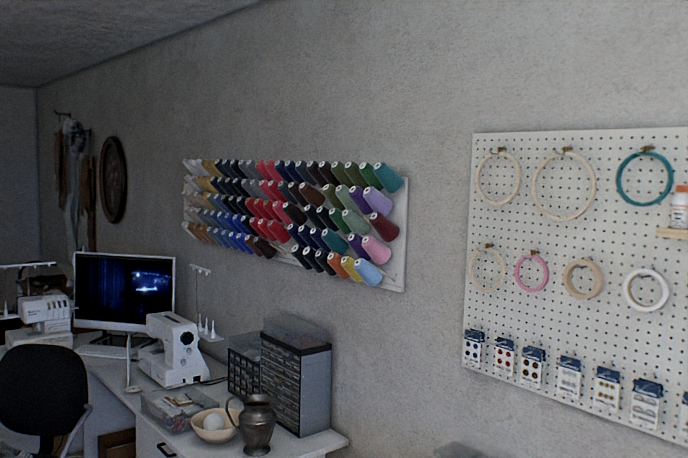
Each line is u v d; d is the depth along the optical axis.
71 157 5.221
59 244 5.854
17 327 5.533
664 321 1.363
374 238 2.040
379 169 1.958
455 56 1.842
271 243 2.647
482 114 1.772
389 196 2.085
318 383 2.372
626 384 1.440
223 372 3.054
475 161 1.765
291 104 2.561
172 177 3.600
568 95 1.553
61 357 2.820
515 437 1.734
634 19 1.411
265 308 2.813
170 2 2.762
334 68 2.316
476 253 1.746
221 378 2.943
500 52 1.711
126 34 3.498
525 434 1.707
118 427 3.475
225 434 2.236
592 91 1.501
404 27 2.008
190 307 3.484
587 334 1.513
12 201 6.267
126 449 3.299
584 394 1.527
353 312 2.296
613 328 1.459
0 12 3.046
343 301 2.341
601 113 1.485
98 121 4.689
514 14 1.669
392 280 2.078
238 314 3.026
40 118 6.232
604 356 1.480
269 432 2.192
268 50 2.684
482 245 1.760
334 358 2.406
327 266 2.262
